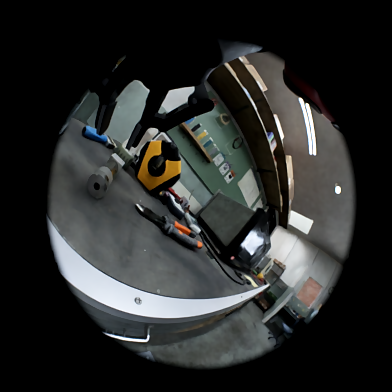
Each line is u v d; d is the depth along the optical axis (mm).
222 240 438
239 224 432
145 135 215
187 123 584
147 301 51
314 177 1104
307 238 2183
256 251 514
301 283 1113
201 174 797
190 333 455
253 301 2134
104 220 74
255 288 364
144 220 161
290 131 1055
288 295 1180
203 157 757
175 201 409
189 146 686
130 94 344
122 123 423
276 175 861
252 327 831
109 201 100
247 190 1072
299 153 1181
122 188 159
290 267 2246
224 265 351
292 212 3097
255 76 390
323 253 1351
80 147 64
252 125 663
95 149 116
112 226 82
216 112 658
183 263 158
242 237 362
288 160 958
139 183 275
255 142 798
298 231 2597
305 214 1886
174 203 368
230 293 172
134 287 53
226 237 435
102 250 50
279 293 1903
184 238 211
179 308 67
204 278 164
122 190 154
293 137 1083
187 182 788
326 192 907
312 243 1957
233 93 502
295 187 1822
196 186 829
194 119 622
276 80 484
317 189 1145
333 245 869
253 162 1011
